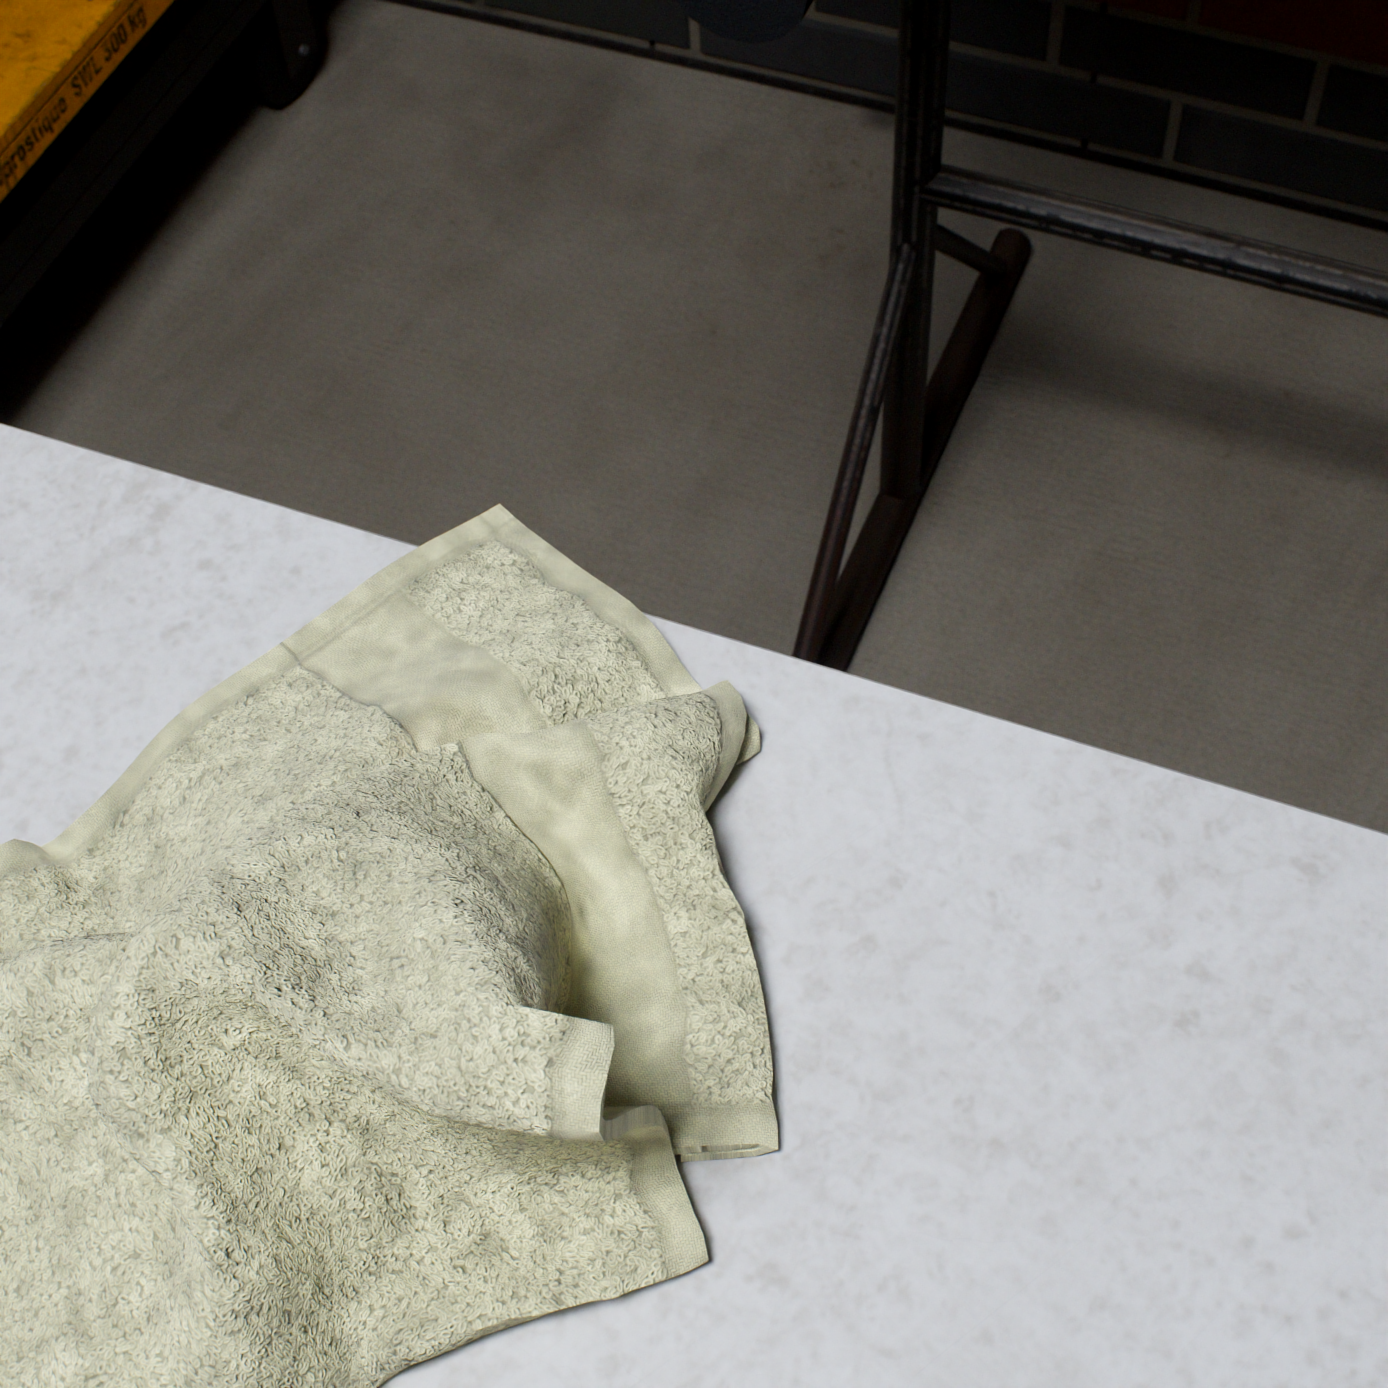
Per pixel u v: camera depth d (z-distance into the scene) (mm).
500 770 520
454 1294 455
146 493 612
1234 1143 482
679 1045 494
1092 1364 454
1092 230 1274
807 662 566
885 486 1556
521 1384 457
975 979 509
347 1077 452
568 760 517
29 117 1471
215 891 446
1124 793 537
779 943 517
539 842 514
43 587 593
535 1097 407
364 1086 453
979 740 549
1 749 562
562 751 517
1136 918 517
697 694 541
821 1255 471
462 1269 459
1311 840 527
